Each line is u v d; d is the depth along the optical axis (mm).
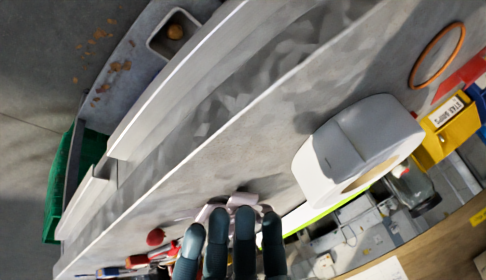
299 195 374
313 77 129
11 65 548
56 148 976
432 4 102
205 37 179
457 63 191
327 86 142
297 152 211
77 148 631
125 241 263
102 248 260
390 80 165
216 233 117
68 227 367
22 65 576
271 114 146
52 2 482
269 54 135
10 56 522
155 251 338
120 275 516
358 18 102
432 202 293
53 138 917
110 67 607
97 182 285
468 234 353
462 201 1068
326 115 174
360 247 3771
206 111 156
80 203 312
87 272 375
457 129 342
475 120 270
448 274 353
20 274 2704
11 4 403
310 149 193
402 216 3463
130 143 249
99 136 941
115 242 254
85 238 255
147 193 175
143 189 180
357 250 3786
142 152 246
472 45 168
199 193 210
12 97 640
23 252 1908
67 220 342
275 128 162
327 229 4305
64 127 901
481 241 325
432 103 264
